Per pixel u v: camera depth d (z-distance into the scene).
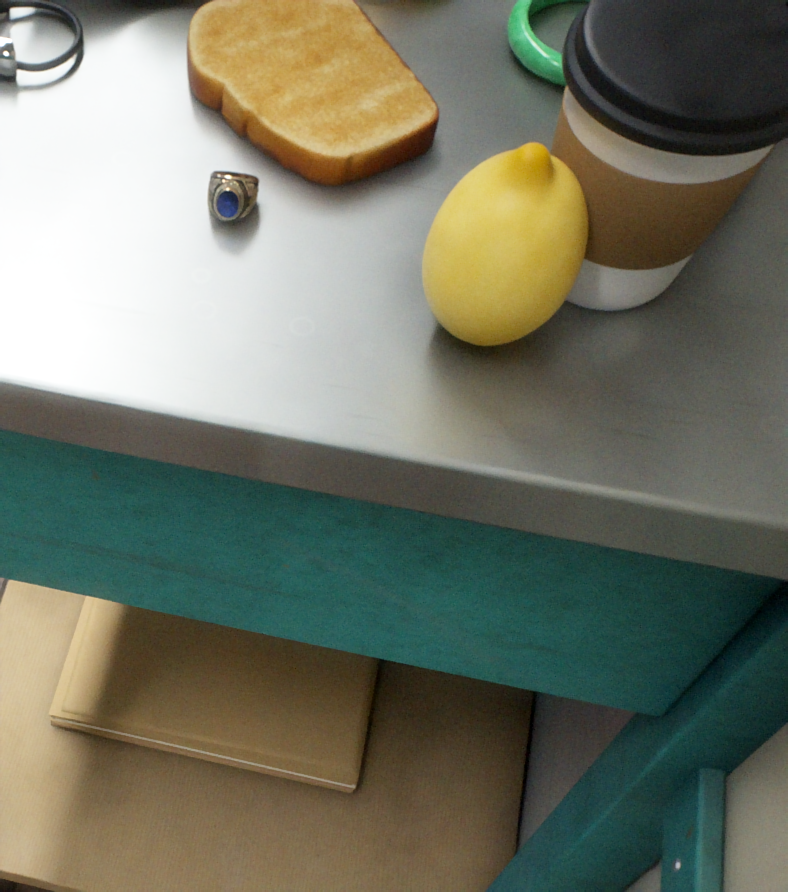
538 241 0.447
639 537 0.490
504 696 1.205
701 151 0.427
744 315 0.512
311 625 0.661
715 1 0.443
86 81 0.582
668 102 0.422
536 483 0.478
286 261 0.530
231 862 1.130
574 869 0.803
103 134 0.566
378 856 1.131
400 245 0.533
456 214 0.457
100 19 0.602
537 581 0.579
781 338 0.506
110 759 1.178
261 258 0.531
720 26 0.437
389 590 0.615
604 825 0.738
